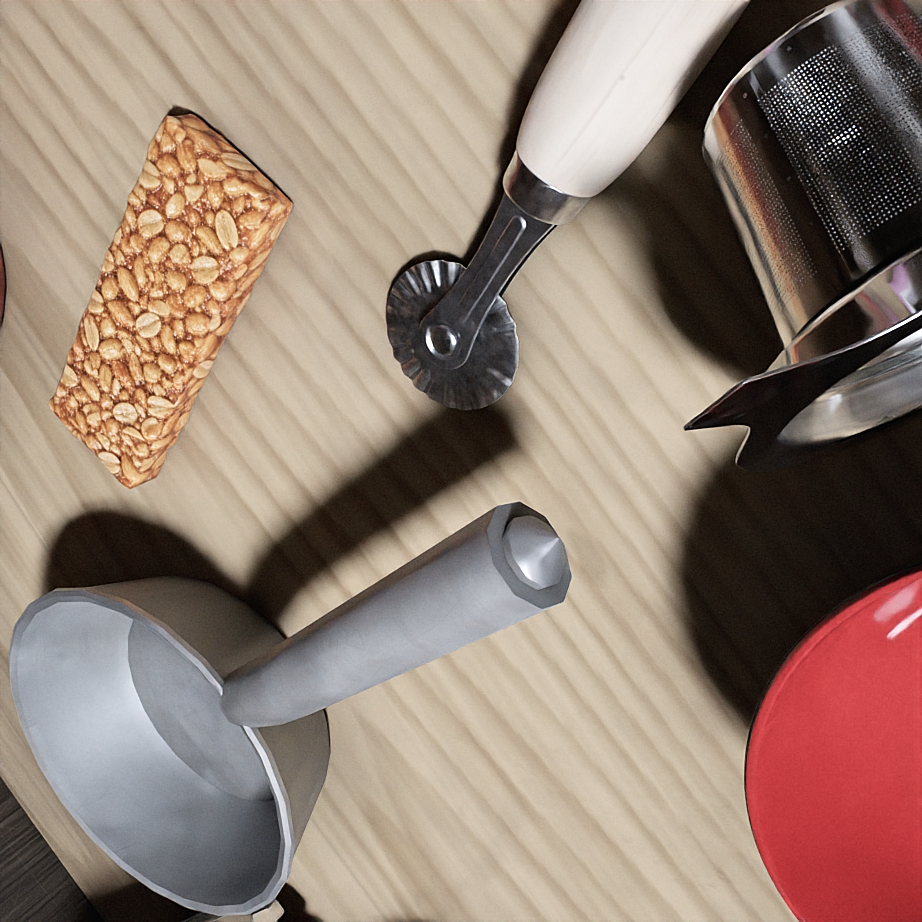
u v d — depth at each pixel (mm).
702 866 276
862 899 203
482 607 200
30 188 317
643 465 242
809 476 222
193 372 292
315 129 255
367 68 241
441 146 239
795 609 235
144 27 271
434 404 267
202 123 267
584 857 298
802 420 184
